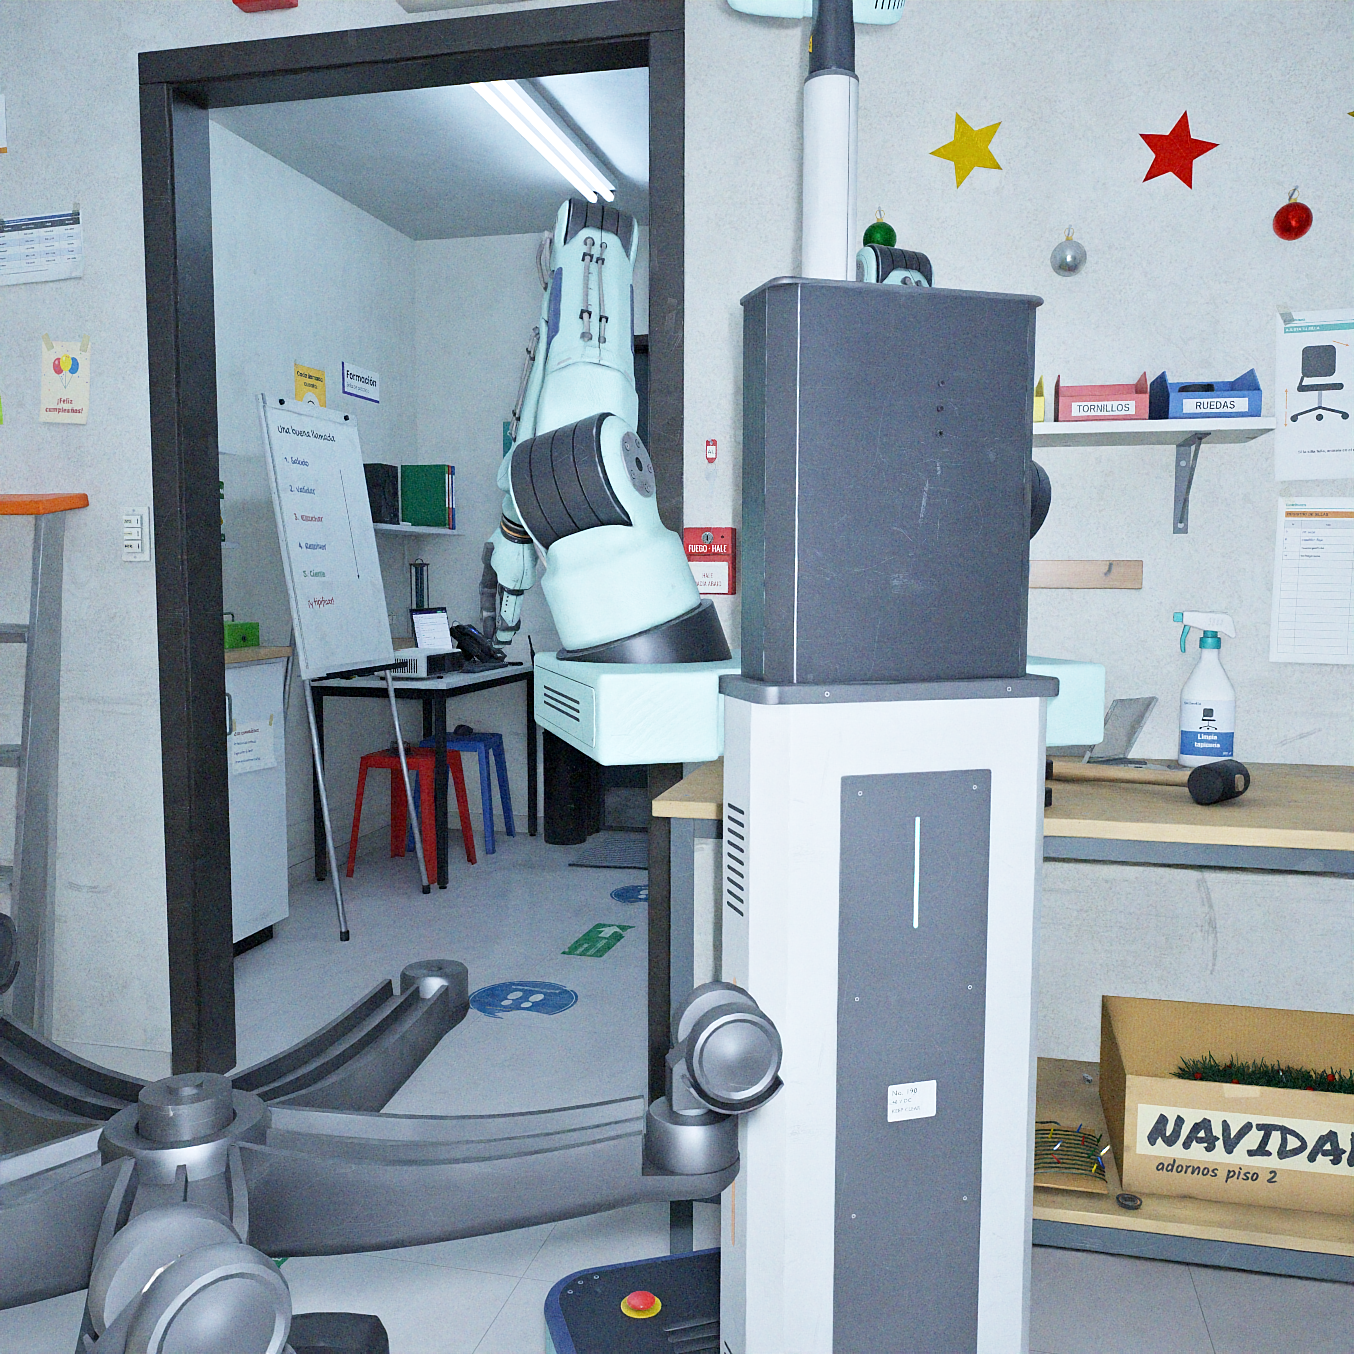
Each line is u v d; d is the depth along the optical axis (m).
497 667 4.901
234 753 3.484
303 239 4.401
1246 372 1.986
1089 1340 1.811
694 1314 1.435
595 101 3.702
